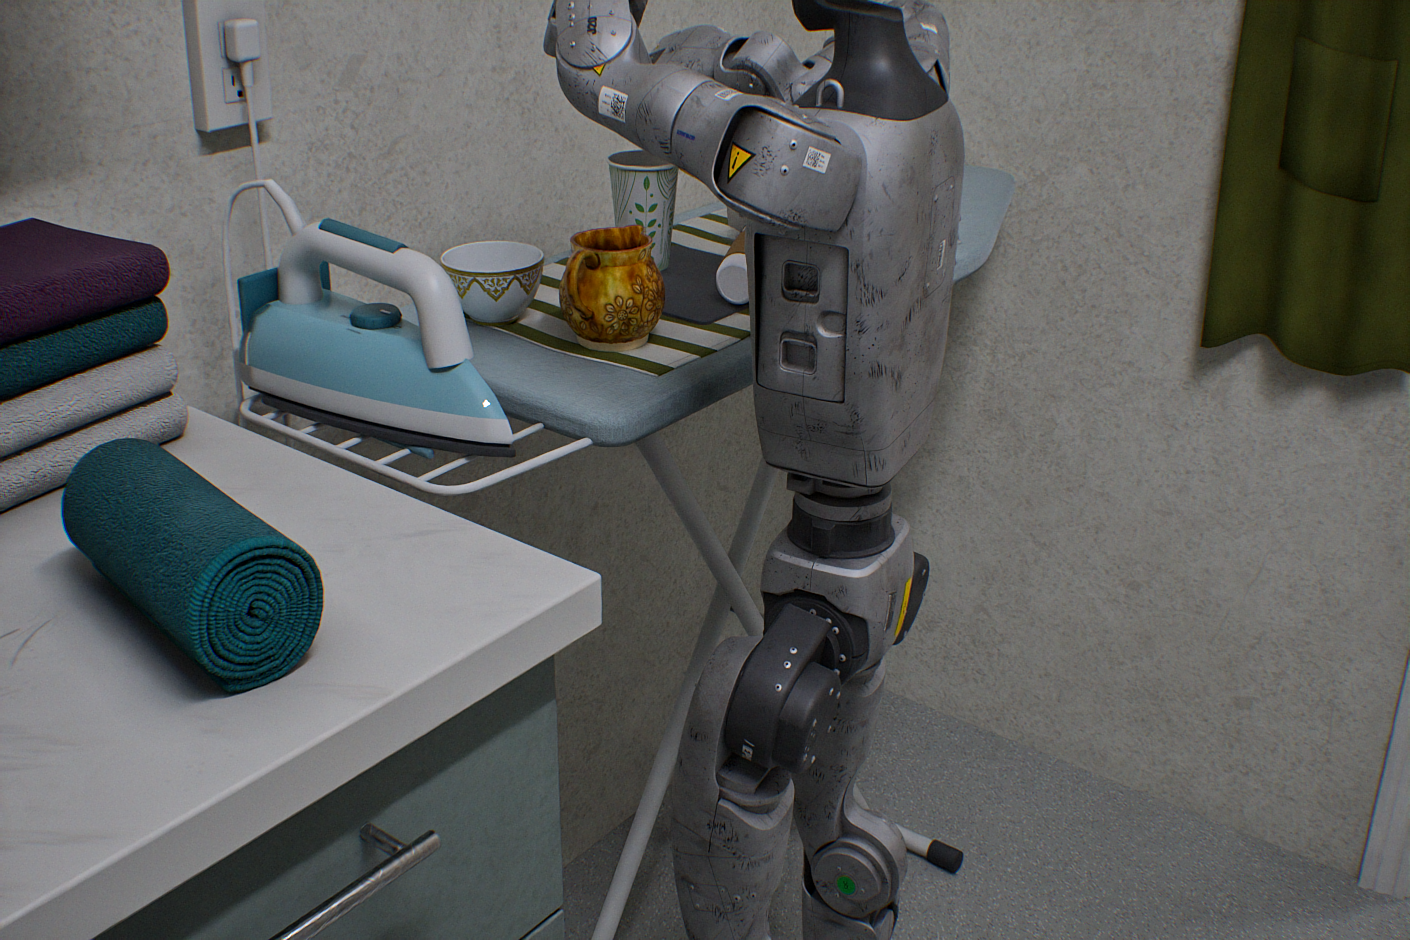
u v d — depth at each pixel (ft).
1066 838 7.256
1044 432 7.335
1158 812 7.447
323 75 4.807
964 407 7.573
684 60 4.739
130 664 2.789
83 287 3.386
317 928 2.593
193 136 4.469
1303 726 6.945
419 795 2.951
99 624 2.918
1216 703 7.191
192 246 4.562
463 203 5.459
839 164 3.531
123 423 3.571
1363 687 6.707
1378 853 6.848
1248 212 6.271
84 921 2.266
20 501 3.372
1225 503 6.861
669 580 7.152
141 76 4.278
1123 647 7.419
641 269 4.464
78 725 2.604
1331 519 6.572
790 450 4.067
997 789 7.609
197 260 4.590
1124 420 7.052
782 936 6.610
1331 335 6.255
